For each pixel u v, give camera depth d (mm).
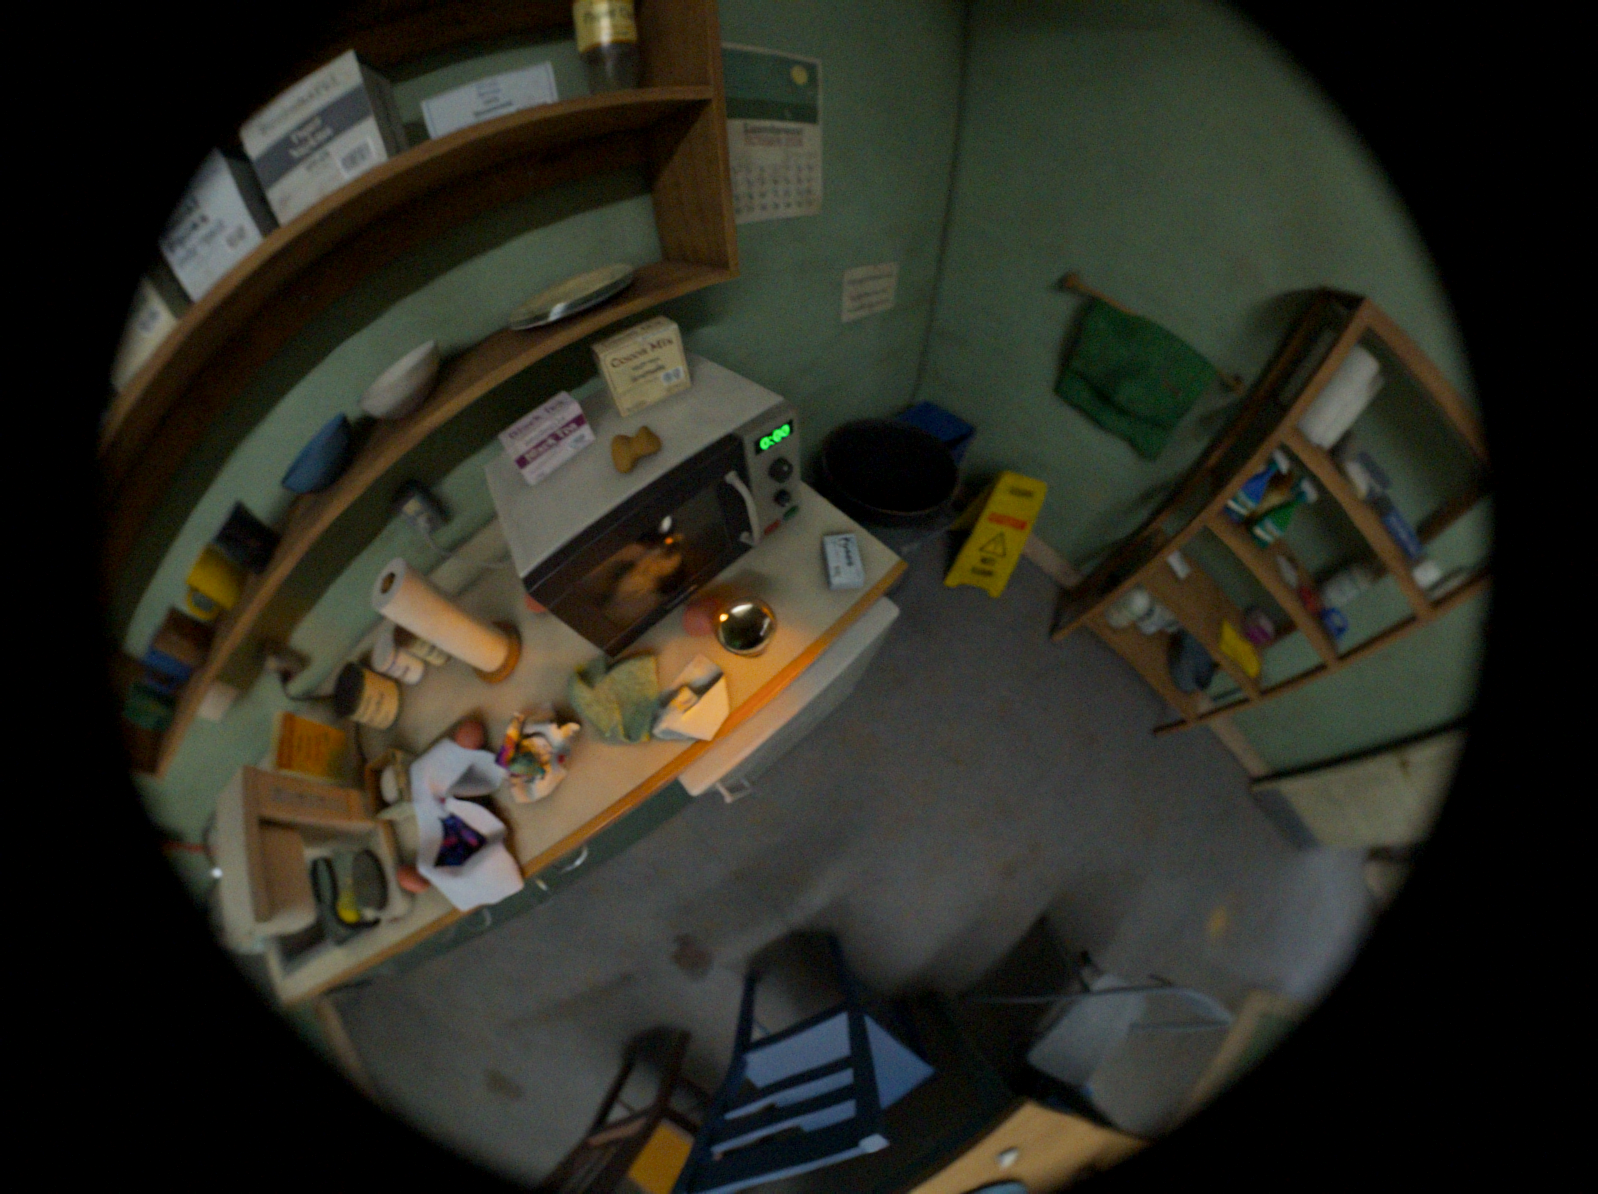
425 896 259
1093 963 500
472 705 513
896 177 745
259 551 159
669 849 1035
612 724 504
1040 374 1165
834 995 667
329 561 358
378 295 245
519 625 618
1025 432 1382
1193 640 1000
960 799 1117
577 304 378
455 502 567
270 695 248
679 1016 582
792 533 733
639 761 489
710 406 543
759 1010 626
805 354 1064
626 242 507
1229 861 552
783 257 763
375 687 424
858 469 1513
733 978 717
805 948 804
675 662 587
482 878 294
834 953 722
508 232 347
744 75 336
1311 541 446
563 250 439
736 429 508
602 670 556
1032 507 1275
